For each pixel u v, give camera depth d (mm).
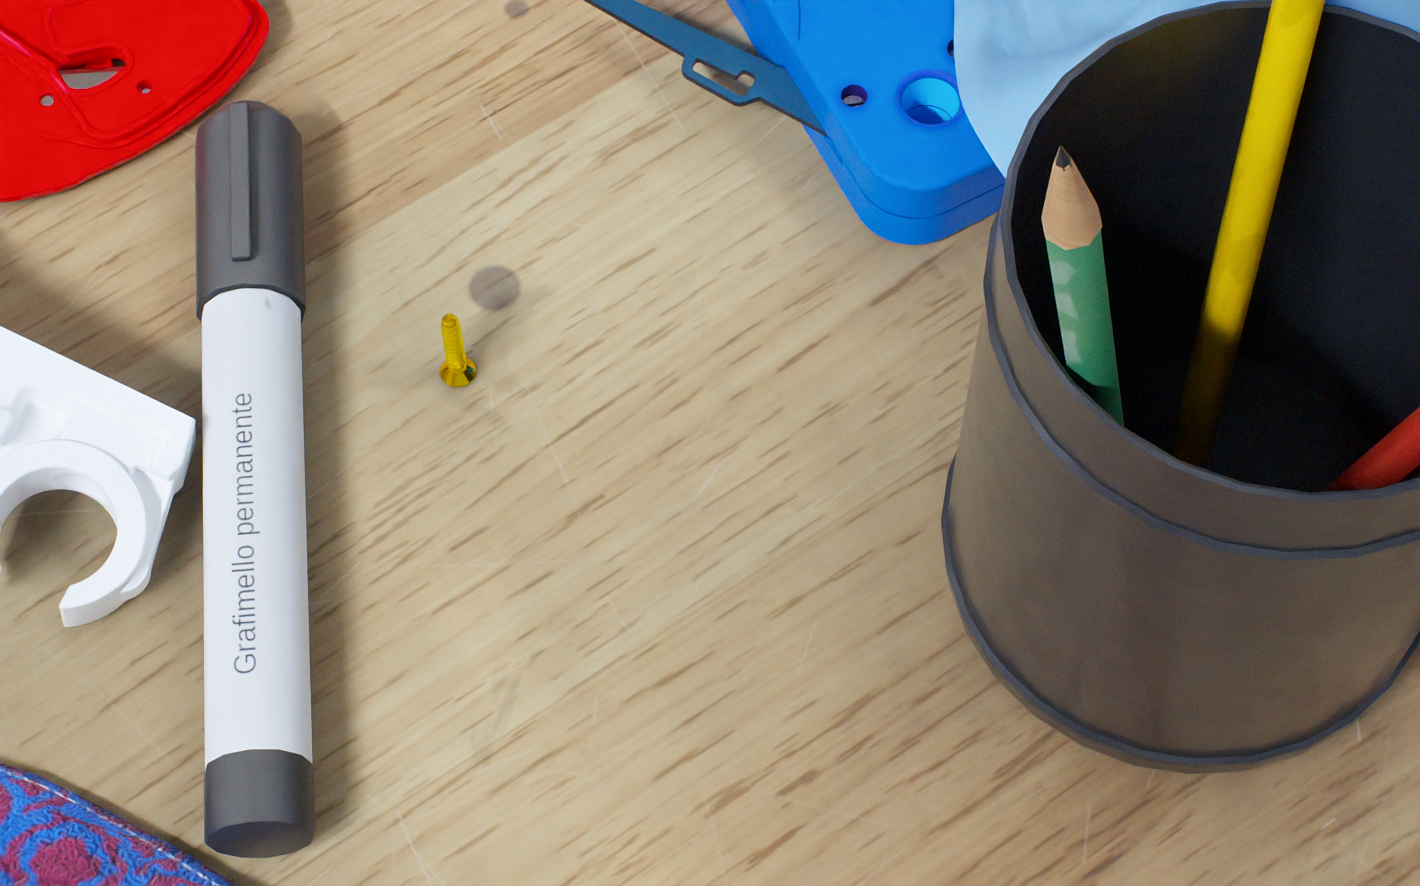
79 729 434
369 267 475
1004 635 420
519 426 460
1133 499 357
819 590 446
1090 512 367
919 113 481
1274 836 426
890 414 462
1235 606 372
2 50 486
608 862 424
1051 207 310
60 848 416
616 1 490
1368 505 344
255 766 413
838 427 460
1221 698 400
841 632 442
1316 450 453
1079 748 433
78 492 454
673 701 437
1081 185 307
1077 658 405
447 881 422
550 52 497
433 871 423
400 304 472
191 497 454
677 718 435
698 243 478
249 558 430
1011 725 435
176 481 444
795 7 477
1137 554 368
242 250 453
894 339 468
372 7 502
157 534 439
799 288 473
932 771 431
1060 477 368
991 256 376
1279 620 375
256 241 457
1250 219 398
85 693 437
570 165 485
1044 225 316
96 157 481
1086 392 358
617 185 483
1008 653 424
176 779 430
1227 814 428
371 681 438
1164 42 381
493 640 442
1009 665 427
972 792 429
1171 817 428
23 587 446
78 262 475
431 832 426
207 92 486
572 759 432
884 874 423
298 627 429
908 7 478
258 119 468
